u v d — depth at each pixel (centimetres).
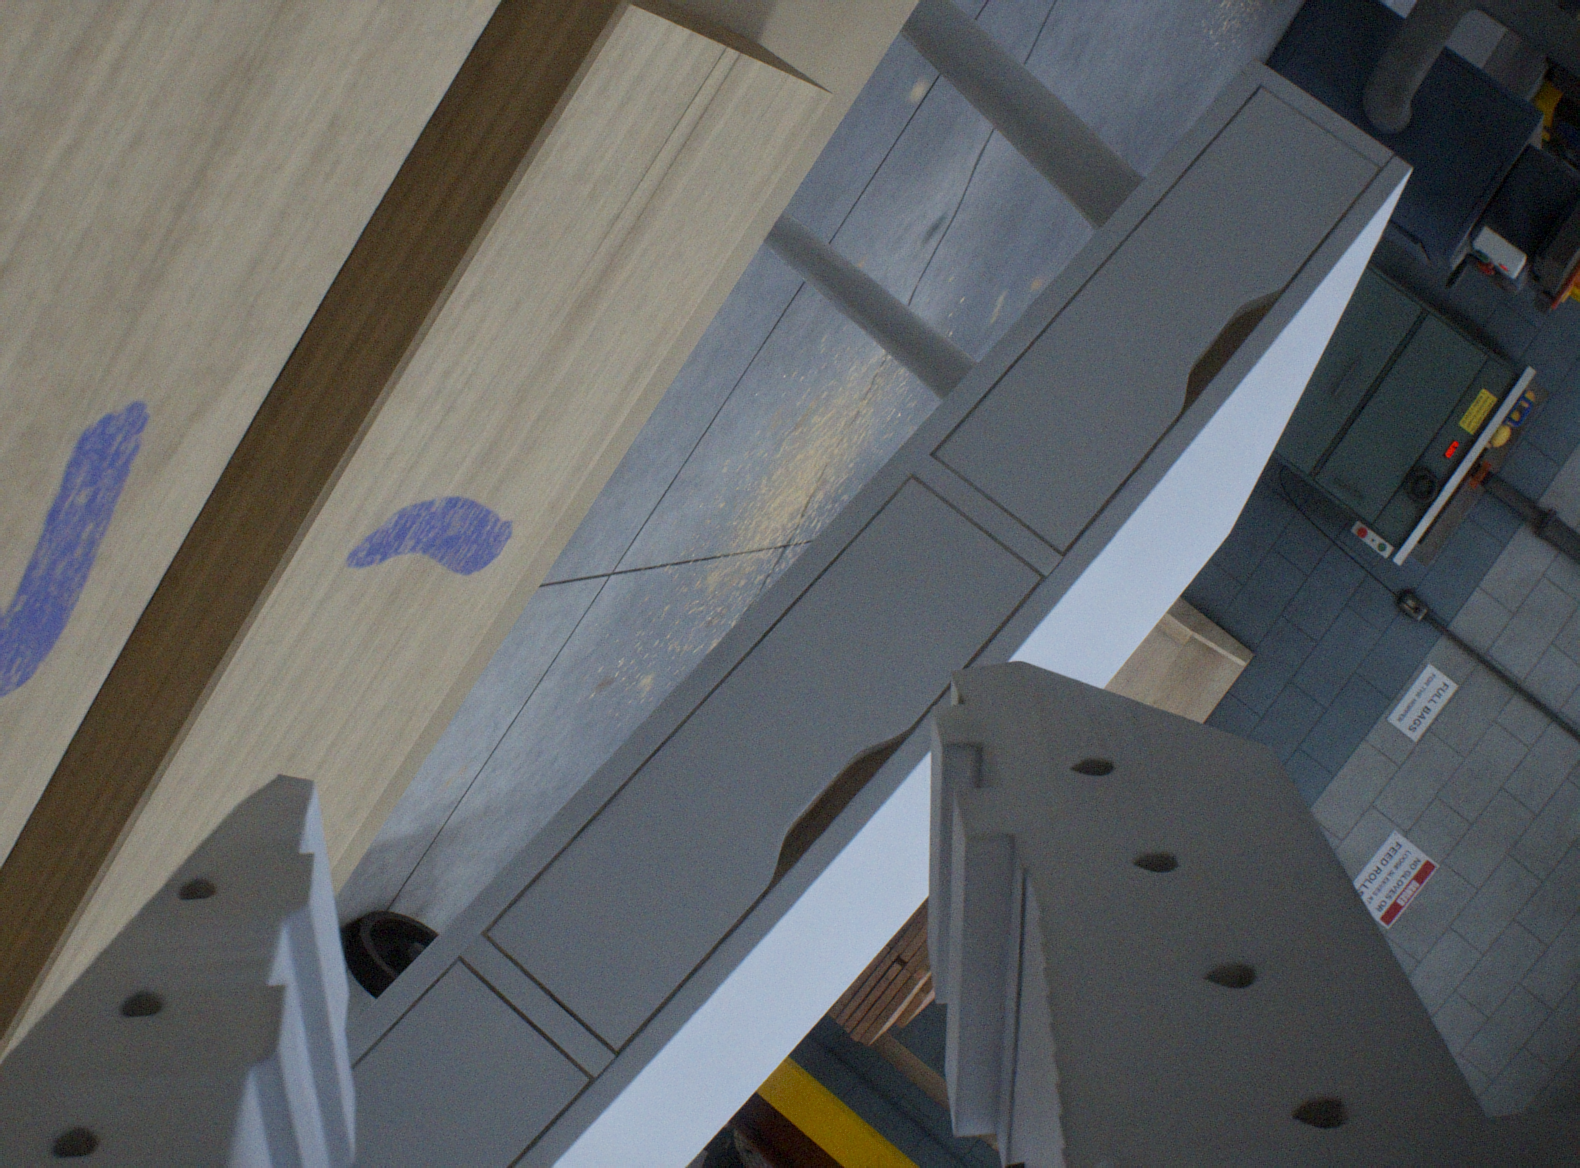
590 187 34.8
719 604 357.5
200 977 8.6
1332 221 117.1
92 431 27.4
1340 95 431.0
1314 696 820.7
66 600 29.7
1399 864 804.2
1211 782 9.4
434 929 347.5
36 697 30.8
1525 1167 5.1
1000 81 130.2
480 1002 100.0
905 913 150.3
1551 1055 773.5
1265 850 8.7
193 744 36.3
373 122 28.2
